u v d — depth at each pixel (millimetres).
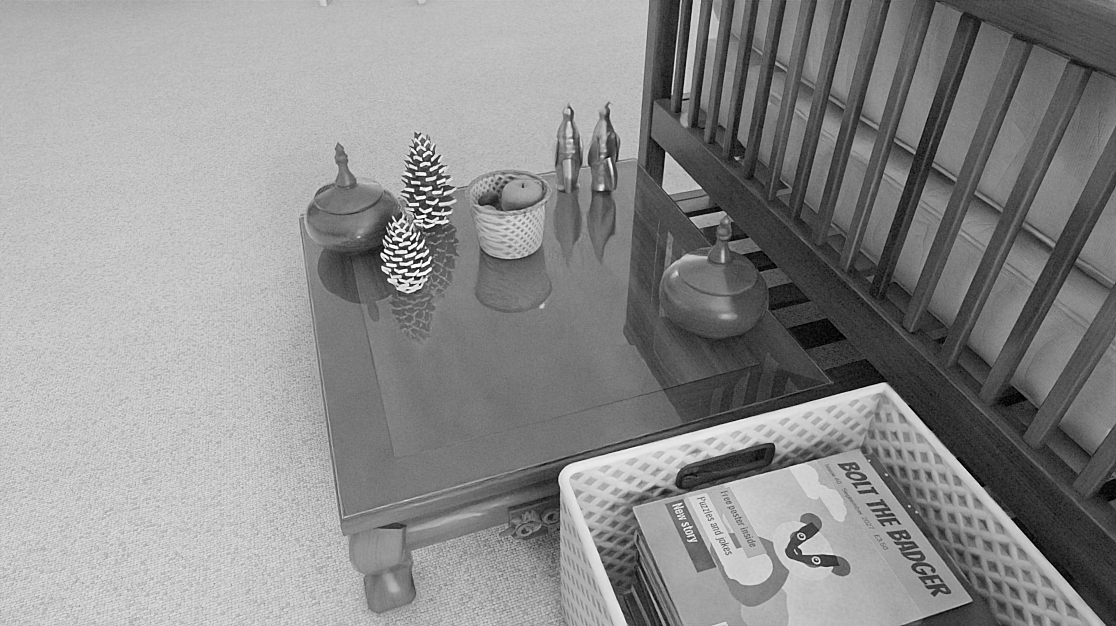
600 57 2235
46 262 1407
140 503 982
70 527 951
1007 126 681
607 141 1177
